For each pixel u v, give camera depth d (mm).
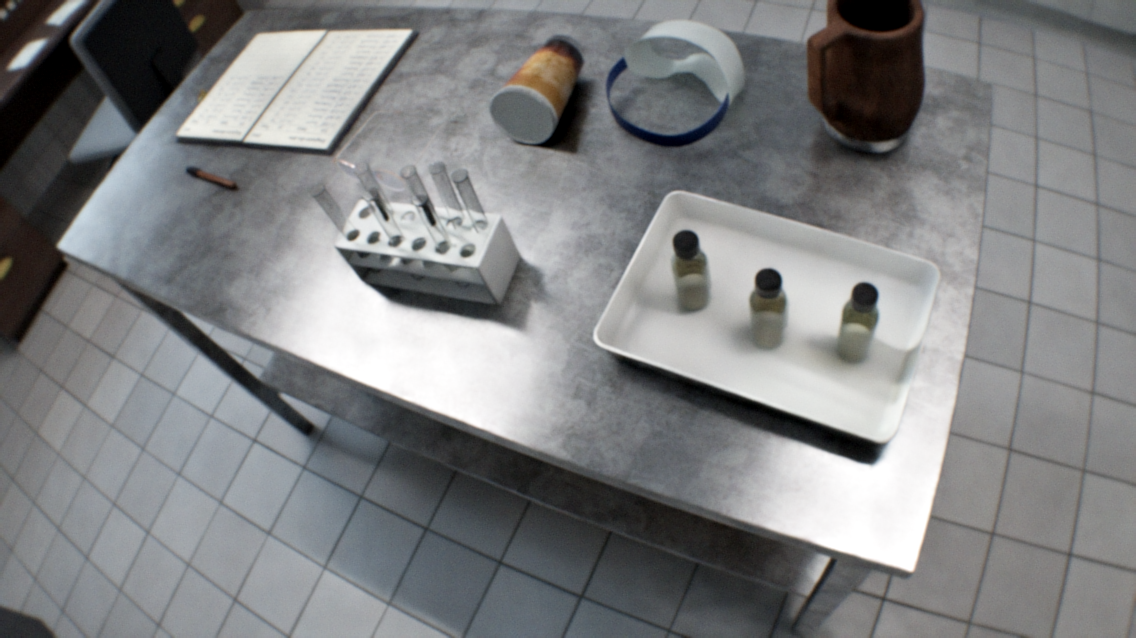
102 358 2185
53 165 2935
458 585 1525
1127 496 1224
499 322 779
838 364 658
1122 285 1470
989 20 2045
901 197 741
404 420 1495
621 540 1498
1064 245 1573
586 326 751
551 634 1423
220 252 956
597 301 764
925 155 762
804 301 701
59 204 2813
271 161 1033
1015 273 1574
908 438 607
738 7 2317
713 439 656
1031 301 1526
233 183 1017
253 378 1589
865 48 659
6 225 2172
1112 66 1828
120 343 2197
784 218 763
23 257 2276
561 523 1549
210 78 1236
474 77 1013
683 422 672
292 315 858
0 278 2184
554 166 880
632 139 874
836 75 719
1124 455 1271
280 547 1667
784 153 809
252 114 1096
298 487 1745
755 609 1353
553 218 837
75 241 1090
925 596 1269
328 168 987
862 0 705
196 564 1691
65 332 2318
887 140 754
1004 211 1670
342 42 1144
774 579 1157
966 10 2073
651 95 908
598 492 1319
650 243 751
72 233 1107
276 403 1679
